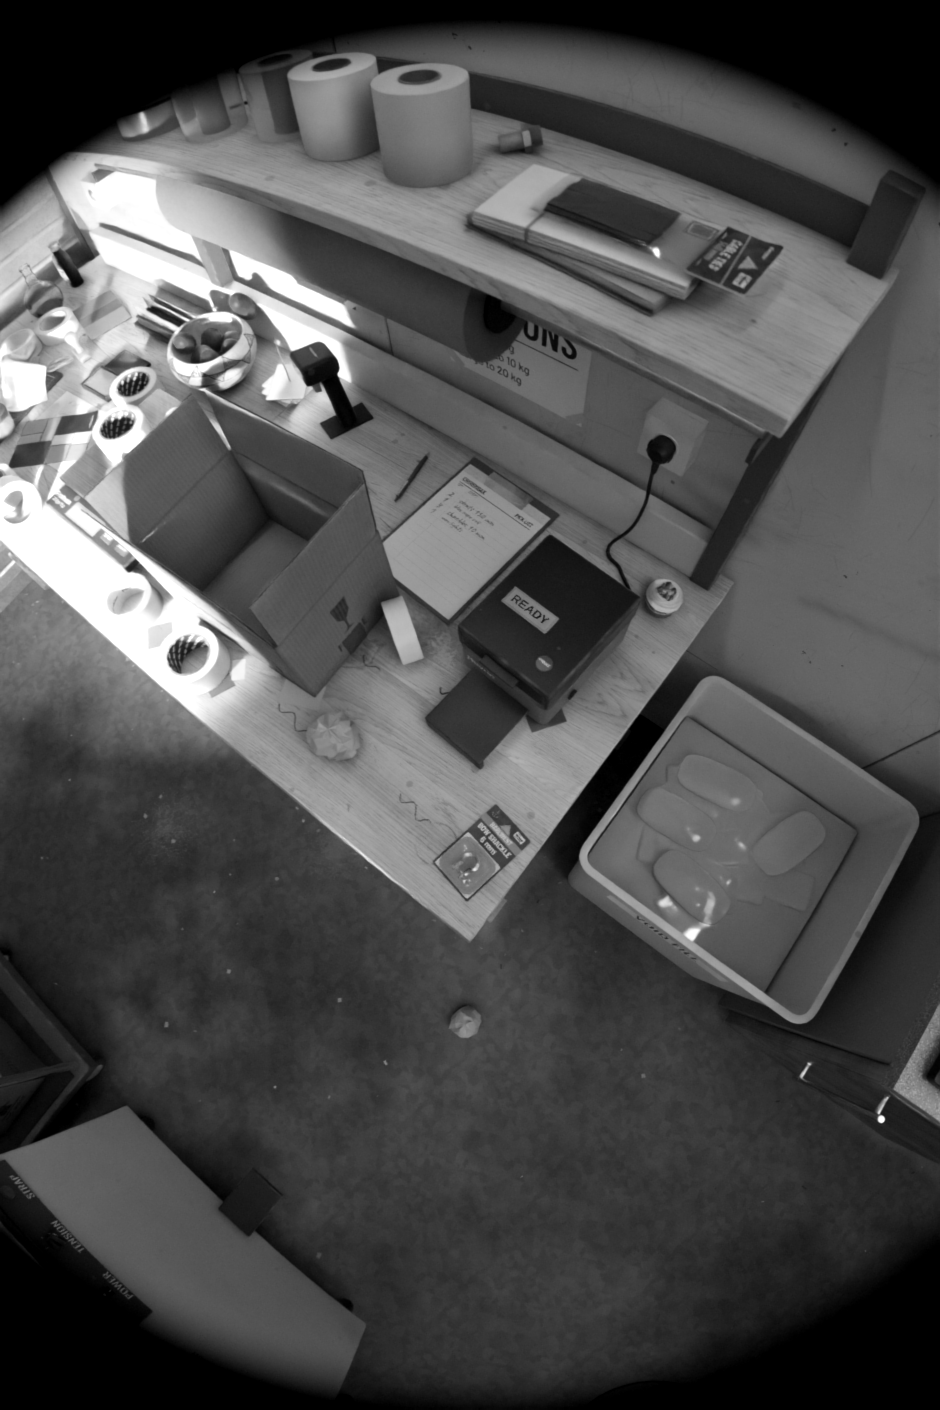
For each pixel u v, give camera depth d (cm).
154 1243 116.7
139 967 178.0
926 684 101.3
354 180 60.5
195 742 201.1
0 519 115.8
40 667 212.7
